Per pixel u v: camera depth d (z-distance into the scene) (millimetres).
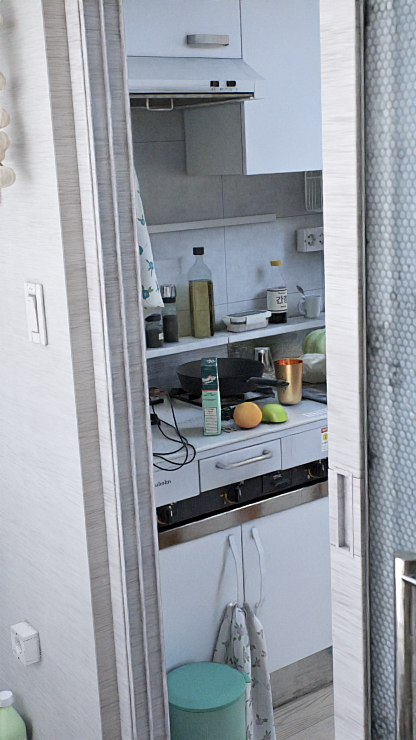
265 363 2817
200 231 2858
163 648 1927
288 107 2612
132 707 1913
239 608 2323
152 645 1924
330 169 1191
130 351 1784
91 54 1645
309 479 2437
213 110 2636
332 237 1209
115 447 1785
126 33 2290
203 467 2211
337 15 1138
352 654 1319
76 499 1851
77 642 1964
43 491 1978
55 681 2100
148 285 1895
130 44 2301
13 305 1942
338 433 1263
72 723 2059
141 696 1928
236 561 2293
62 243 1717
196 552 2255
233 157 2598
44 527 2006
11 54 1752
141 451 1835
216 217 2884
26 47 1698
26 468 2033
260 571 2343
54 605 2033
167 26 2353
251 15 2493
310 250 3075
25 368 1947
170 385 2758
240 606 2322
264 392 2608
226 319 2893
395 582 793
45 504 1981
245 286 2991
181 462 2173
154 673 1939
